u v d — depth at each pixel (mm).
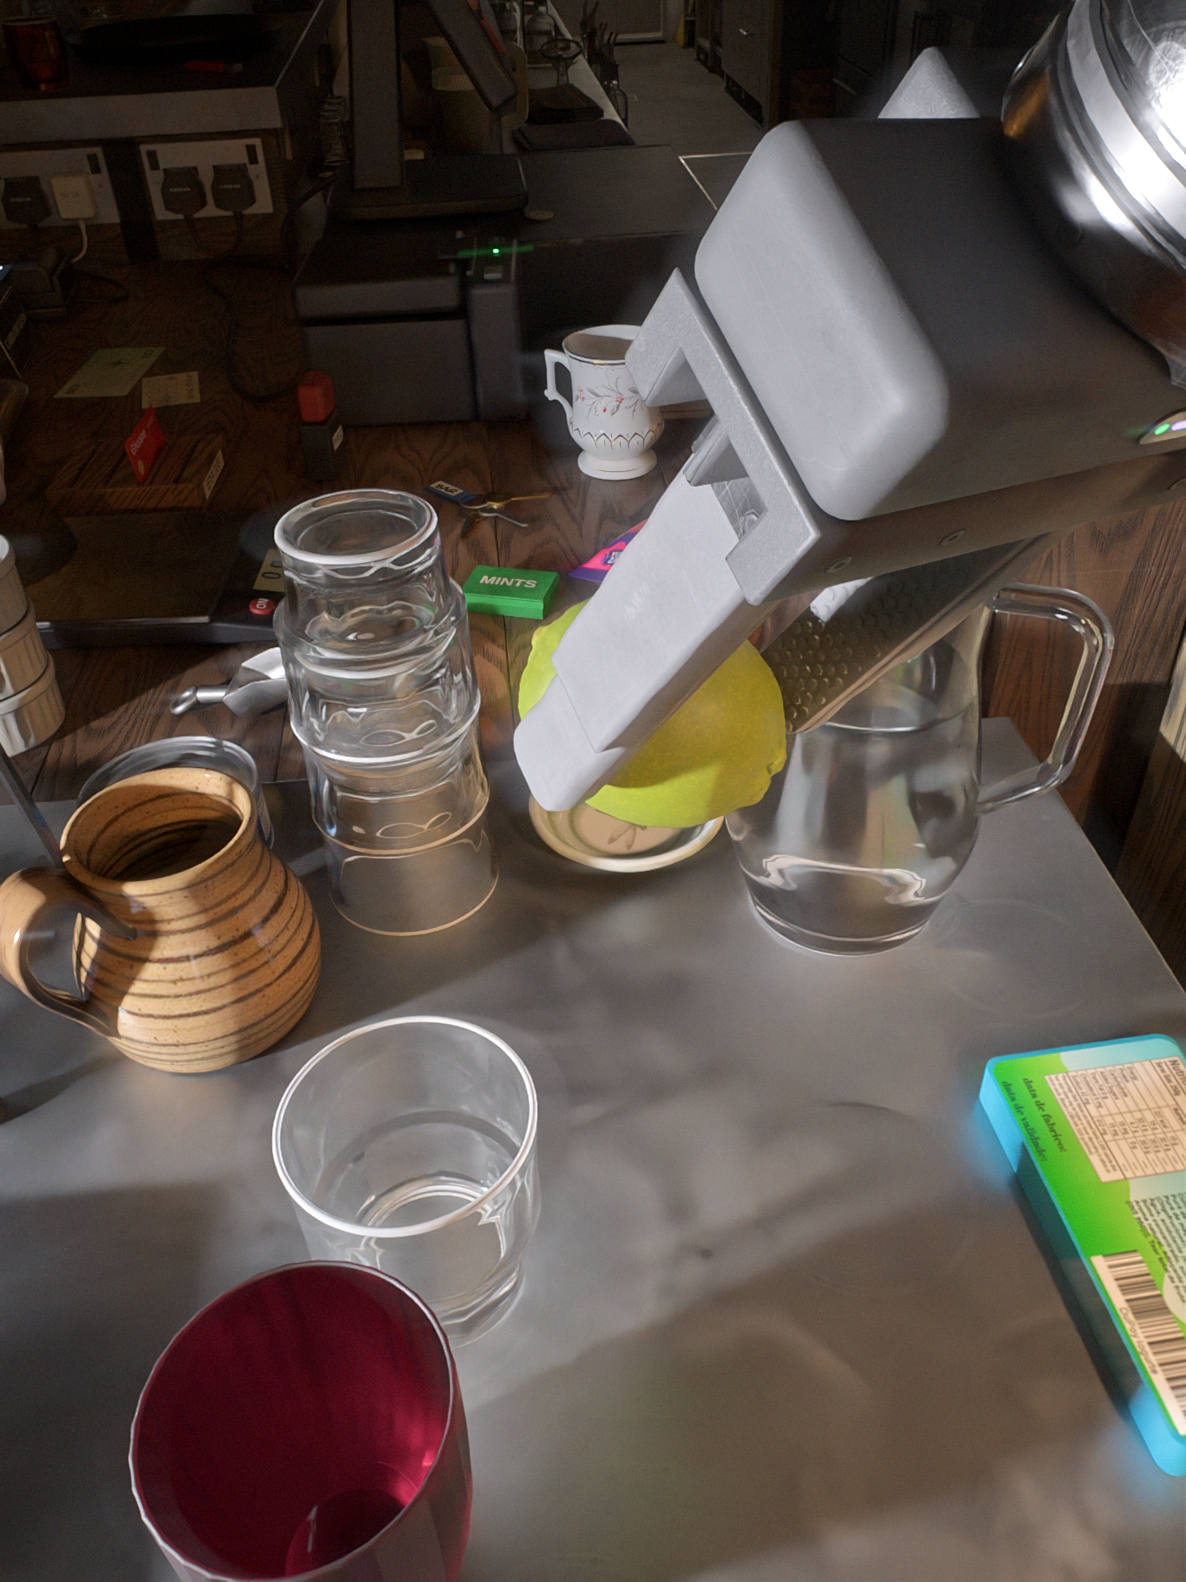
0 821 655
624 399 1003
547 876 606
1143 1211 433
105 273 1577
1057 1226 436
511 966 560
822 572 185
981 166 169
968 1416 399
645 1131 489
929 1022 527
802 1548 371
